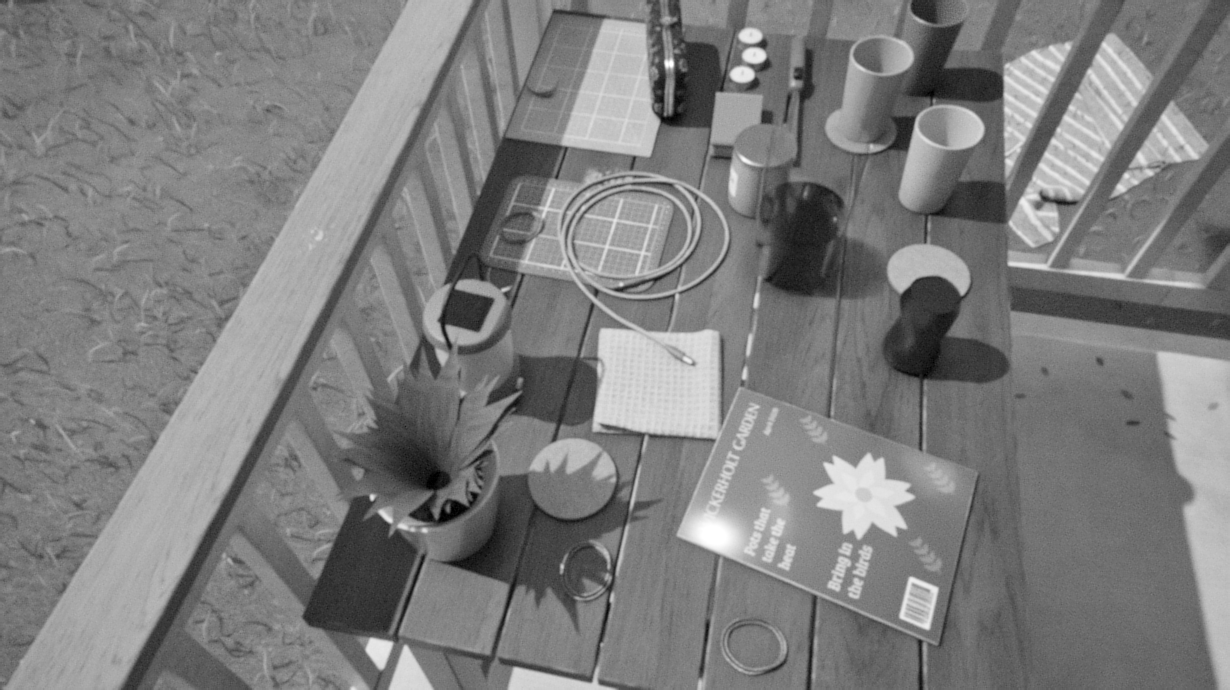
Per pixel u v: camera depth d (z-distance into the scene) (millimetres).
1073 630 1659
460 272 956
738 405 1082
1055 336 2020
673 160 1336
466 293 1012
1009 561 977
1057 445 1867
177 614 845
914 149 1196
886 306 1173
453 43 1216
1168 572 1718
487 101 1476
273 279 984
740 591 961
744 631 937
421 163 1238
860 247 1231
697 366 1114
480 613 952
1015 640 931
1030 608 1680
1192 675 1618
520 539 998
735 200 1259
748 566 976
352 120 1128
